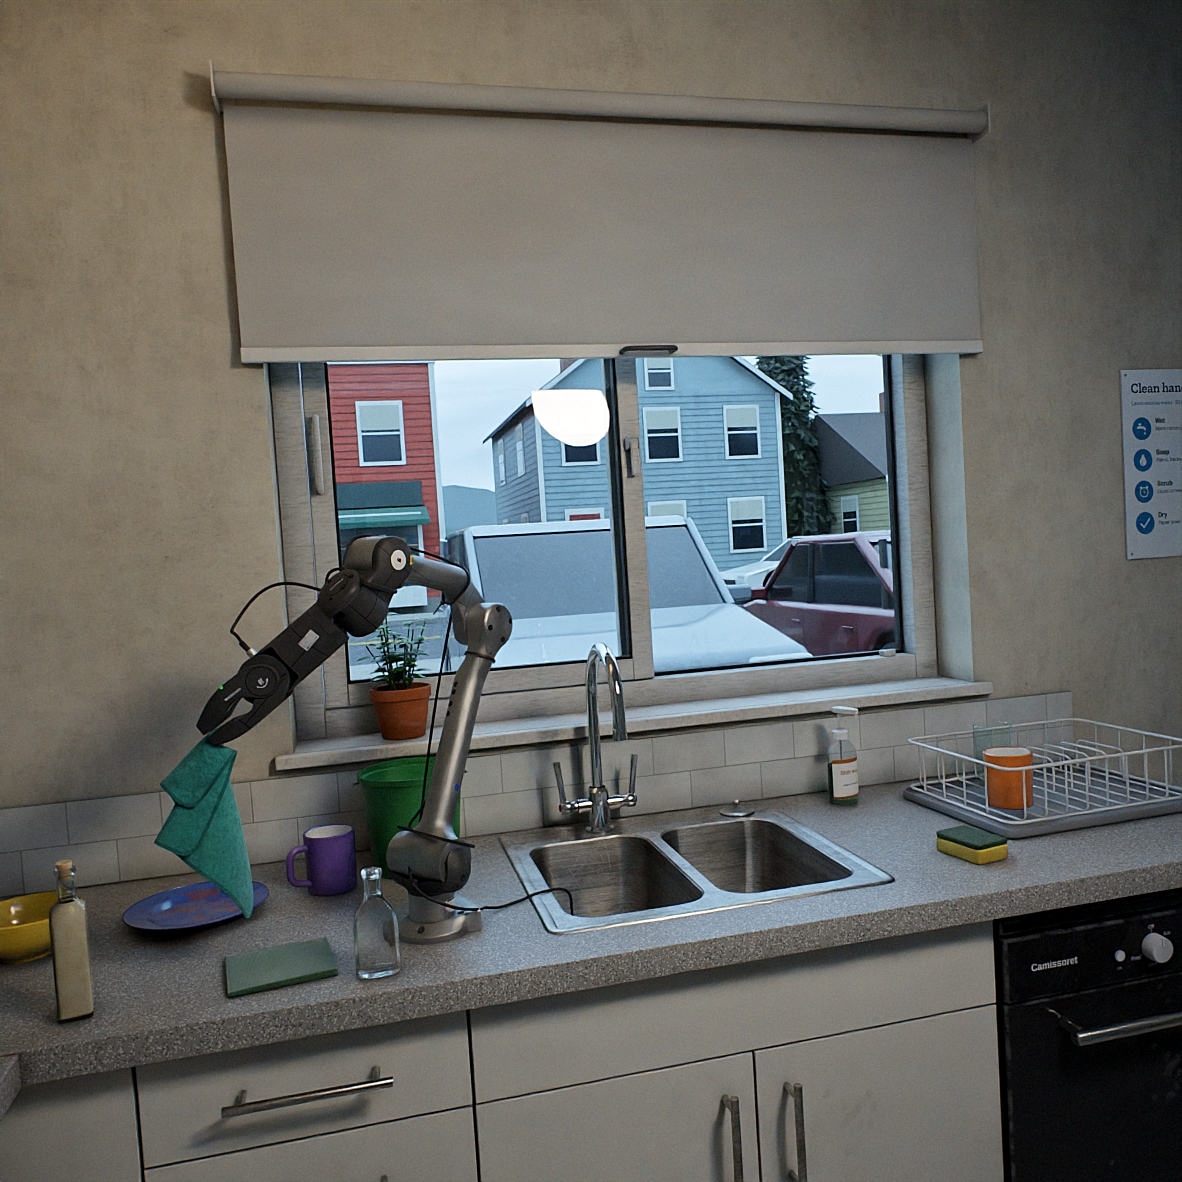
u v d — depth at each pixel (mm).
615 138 1855
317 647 1264
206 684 1738
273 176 1711
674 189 1886
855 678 2187
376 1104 1251
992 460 2106
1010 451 2116
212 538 1733
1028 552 2134
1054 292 2130
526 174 1817
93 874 1697
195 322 1716
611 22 1877
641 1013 1333
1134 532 2193
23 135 1643
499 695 1996
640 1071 1336
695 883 1525
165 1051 1150
